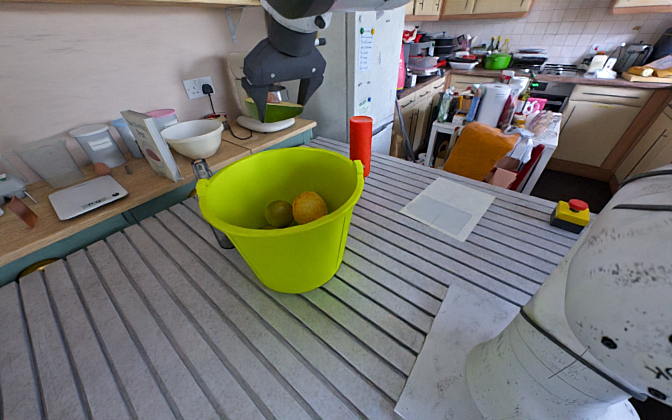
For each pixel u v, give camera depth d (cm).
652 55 202.3
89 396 40.6
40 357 45.7
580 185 235.6
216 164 97.0
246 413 38.2
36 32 79.4
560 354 24.5
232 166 54.8
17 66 78.7
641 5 189.6
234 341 47.1
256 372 42.7
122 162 98.9
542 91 229.5
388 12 128.2
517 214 75.4
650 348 12.7
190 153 95.4
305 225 37.7
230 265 62.3
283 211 60.8
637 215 17.0
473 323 47.3
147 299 56.2
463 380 39.8
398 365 43.0
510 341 31.4
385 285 56.3
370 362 43.5
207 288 56.8
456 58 275.8
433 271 59.0
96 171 88.1
